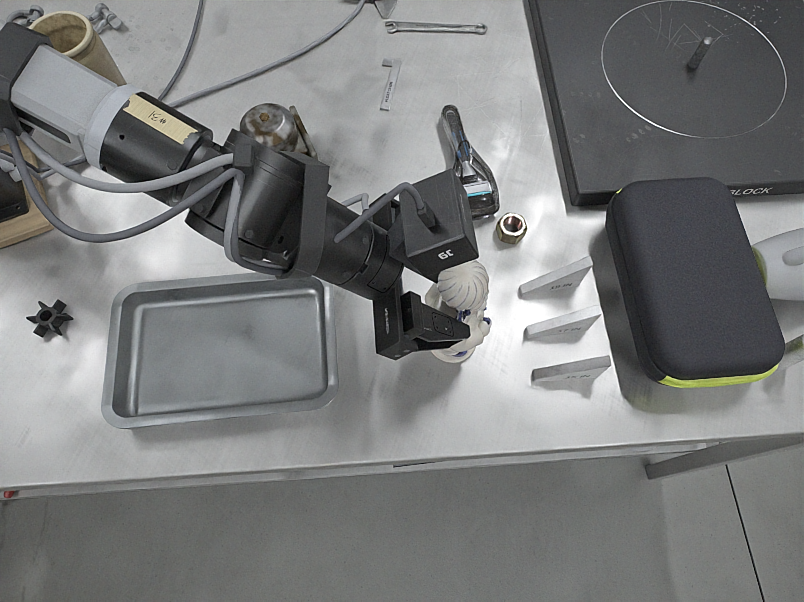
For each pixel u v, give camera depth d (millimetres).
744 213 692
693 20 776
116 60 784
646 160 686
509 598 1295
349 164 718
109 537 1342
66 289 650
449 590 1301
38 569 1315
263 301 640
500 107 755
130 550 1331
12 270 659
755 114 714
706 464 1128
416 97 761
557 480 1396
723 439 590
